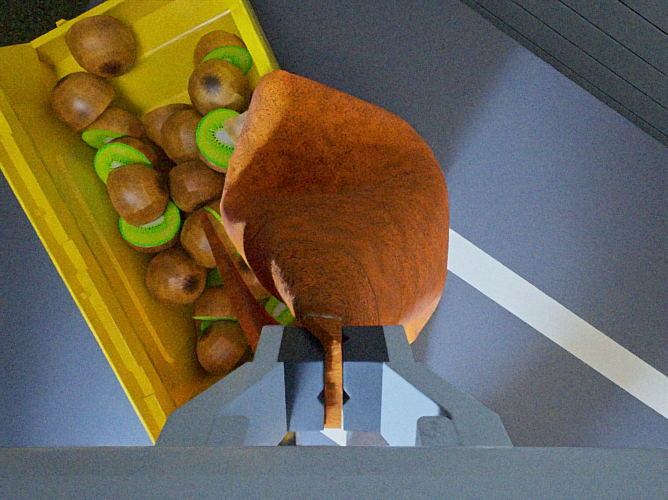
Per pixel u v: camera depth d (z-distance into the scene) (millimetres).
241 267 421
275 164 311
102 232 398
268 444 92
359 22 472
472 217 495
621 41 911
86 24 389
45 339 532
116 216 432
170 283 409
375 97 481
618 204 487
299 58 479
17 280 524
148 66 452
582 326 506
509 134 481
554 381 516
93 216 395
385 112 327
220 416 77
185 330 462
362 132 314
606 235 492
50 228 340
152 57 446
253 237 197
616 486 53
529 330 510
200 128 392
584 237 493
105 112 417
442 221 252
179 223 428
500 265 501
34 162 342
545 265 499
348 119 313
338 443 536
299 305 108
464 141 484
